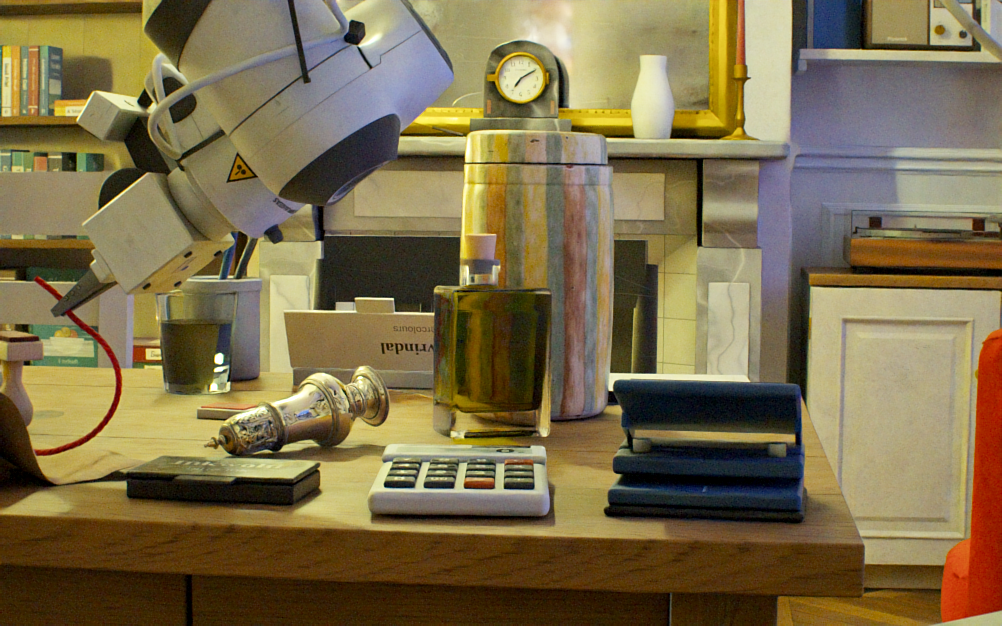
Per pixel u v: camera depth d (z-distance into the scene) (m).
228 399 1.594
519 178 1.452
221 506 1.069
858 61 4.395
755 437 1.387
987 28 4.350
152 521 1.020
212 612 1.075
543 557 0.994
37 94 4.533
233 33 1.065
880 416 4.162
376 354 1.681
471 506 1.036
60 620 1.087
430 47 1.154
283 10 1.072
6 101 4.552
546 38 4.294
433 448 1.167
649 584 0.988
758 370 4.156
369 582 1.008
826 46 4.413
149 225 1.196
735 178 4.060
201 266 1.263
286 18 1.072
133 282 1.200
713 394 1.038
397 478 1.055
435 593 1.058
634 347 2.043
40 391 1.633
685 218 4.167
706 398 1.044
